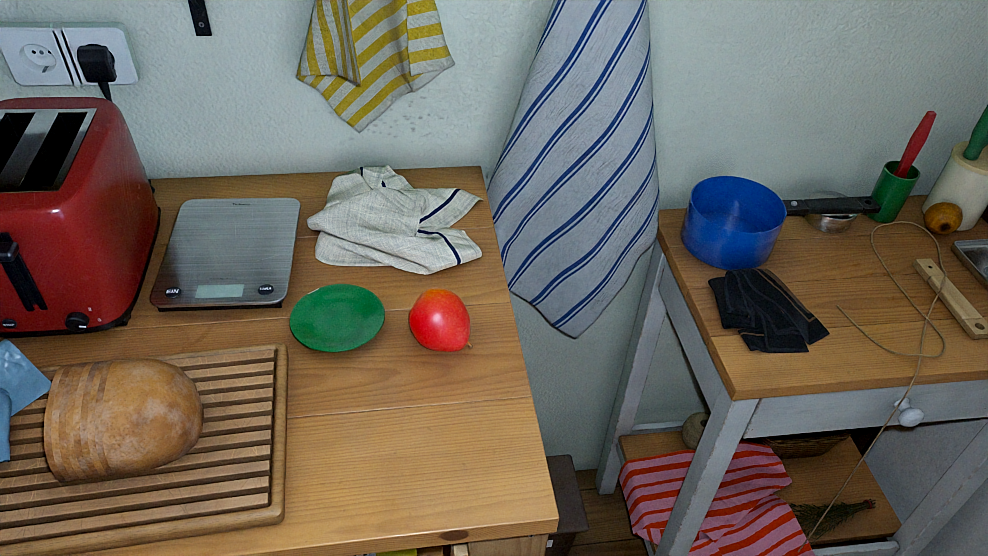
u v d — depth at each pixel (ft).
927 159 4.473
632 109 3.552
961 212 4.193
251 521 2.444
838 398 3.657
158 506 2.478
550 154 3.724
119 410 2.393
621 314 5.027
